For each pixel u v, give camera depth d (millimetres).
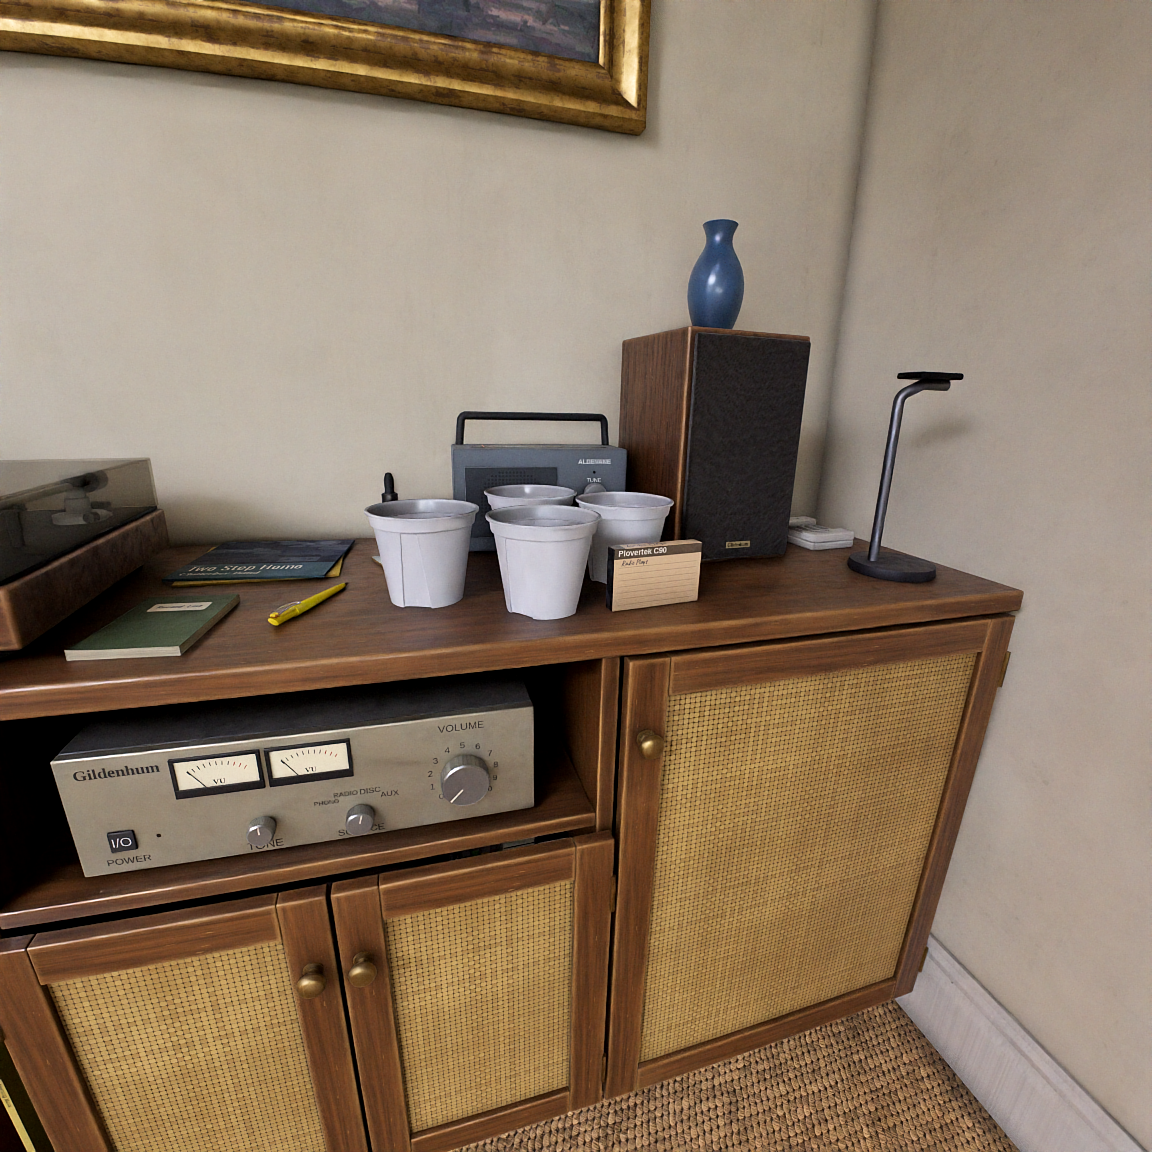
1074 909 724
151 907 755
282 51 691
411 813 591
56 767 480
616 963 686
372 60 724
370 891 557
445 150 809
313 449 870
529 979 663
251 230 769
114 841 509
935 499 898
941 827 803
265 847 556
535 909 635
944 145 833
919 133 872
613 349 960
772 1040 832
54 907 492
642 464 855
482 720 584
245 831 545
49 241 707
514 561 571
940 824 800
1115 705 670
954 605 688
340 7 714
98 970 497
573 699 702
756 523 805
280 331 813
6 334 720
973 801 862
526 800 627
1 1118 583
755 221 968
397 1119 656
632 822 629
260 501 868
